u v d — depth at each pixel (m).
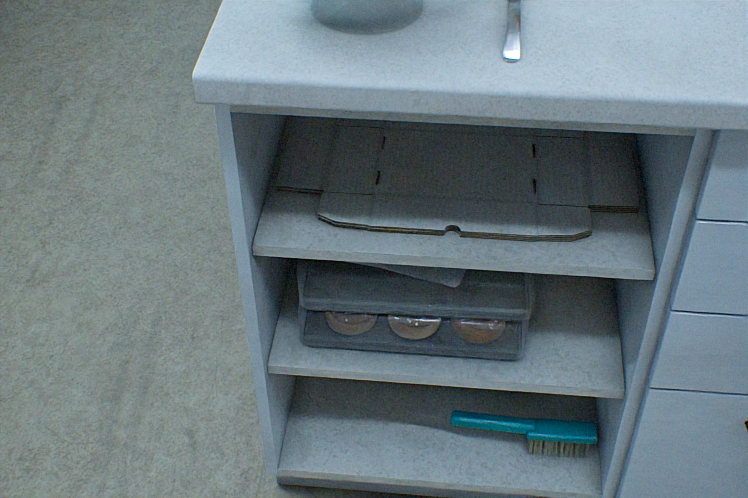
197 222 2.227
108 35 2.803
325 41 1.081
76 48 2.755
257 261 1.348
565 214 1.321
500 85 1.017
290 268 1.608
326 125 1.488
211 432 1.811
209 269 2.118
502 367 1.454
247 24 1.108
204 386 1.889
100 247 2.171
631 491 1.526
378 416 1.687
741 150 1.081
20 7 2.920
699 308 1.248
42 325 2.006
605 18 1.110
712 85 1.013
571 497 1.585
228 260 2.137
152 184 2.325
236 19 1.116
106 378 1.905
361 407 1.701
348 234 1.313
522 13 1.119
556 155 1.412
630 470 1.490
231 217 1.249
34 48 2.757
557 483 1.588
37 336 1.984
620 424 1.451
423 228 1.304
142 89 2.608
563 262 1.271
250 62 1.052
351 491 1.718
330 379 1.746
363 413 1.692
